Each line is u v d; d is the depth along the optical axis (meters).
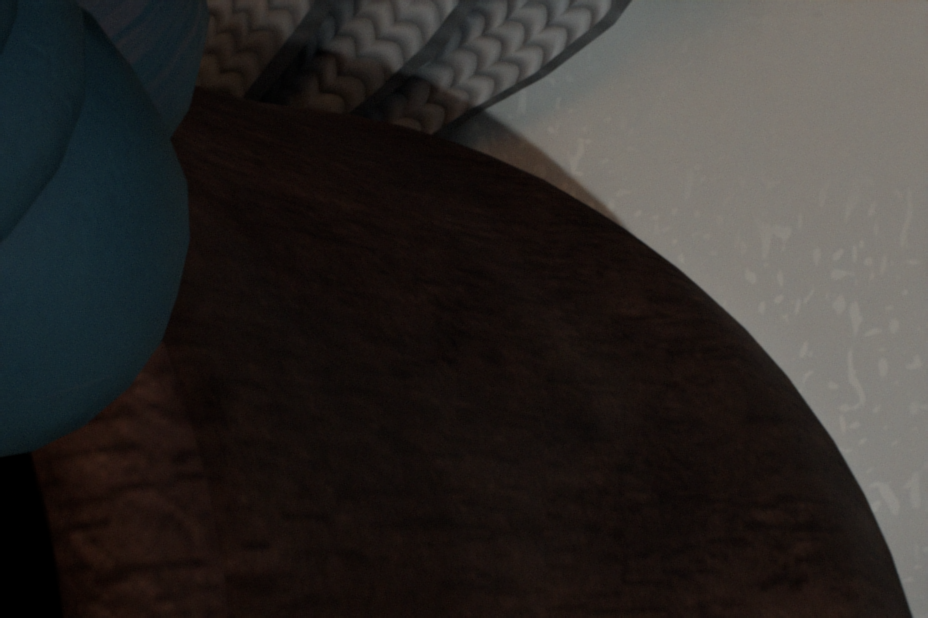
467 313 0.182
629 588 0.183
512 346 0.185
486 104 0.311
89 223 0.058
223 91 0.303
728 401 0.213
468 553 0.160
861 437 0.293
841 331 0.297
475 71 0.310
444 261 0.187
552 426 0.182
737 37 0.310
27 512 0.284
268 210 0.163
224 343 0.140
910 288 0.294
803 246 0.301
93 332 0.059
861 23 0.304
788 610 0.205
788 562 0.207
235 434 0.136
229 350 0.140
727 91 0.309
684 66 0.312
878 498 0.291
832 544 0.214
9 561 0.285
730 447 0.209
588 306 0.207
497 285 0.193
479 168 0.224
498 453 0.171
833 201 0.300
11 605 0.288
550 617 0.169
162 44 0.081
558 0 0.304
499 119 0.320
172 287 0.062
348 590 0.143
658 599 0.188
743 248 0.304
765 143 0.305
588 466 0.185
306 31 0.300
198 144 0.164
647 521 0.191
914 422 0.291
